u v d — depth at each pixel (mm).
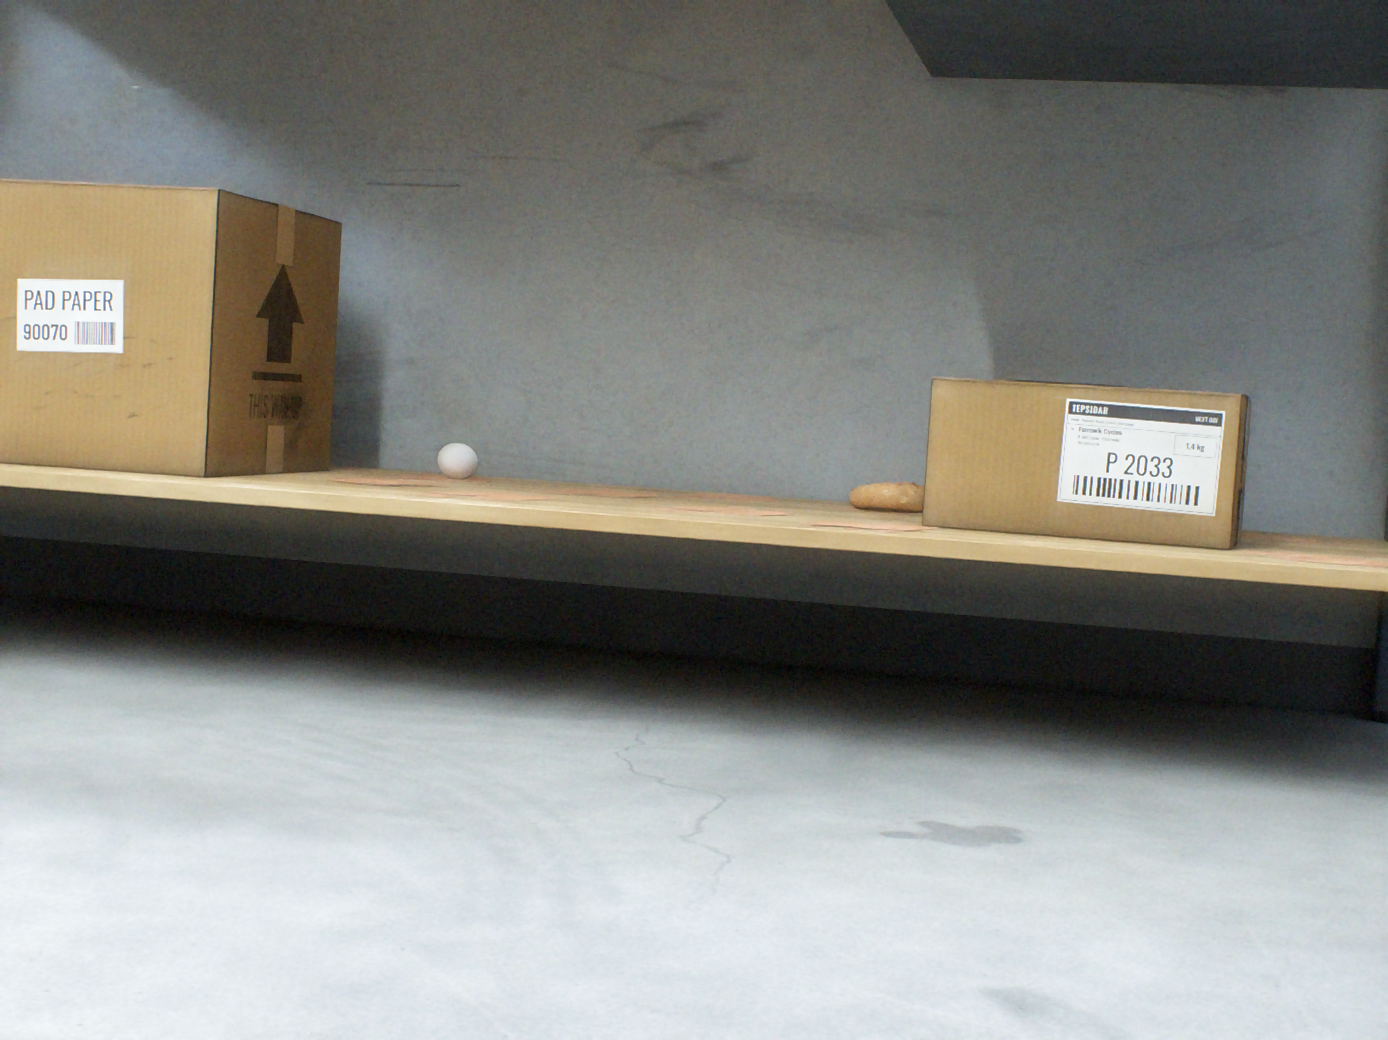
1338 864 1529
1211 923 1319
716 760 1814
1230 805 1747
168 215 2104
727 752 1860
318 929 1173
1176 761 1965
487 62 2580
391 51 2608
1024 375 2450
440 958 1129
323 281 2396
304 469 2380
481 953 1144
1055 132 2429
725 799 1637
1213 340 2399
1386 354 2357
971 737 2037
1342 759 2040
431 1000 1050
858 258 2487
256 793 1546
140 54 2684
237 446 2185
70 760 1629
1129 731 2143
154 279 2110
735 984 1114
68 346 2130
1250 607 2404
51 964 1071
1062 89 2425
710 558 2545
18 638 2332
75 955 1090
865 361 2491
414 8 2598
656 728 1972
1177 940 1270
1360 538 2373
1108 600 2440
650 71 2534
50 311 2132
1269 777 1905
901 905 1317
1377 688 2325
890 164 2474
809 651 2521
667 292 2542
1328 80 2213
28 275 2136
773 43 2499
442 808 1533
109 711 1874
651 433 2555
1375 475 2366
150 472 2121
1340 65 2121
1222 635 2412
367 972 1093
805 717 2102
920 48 2176
